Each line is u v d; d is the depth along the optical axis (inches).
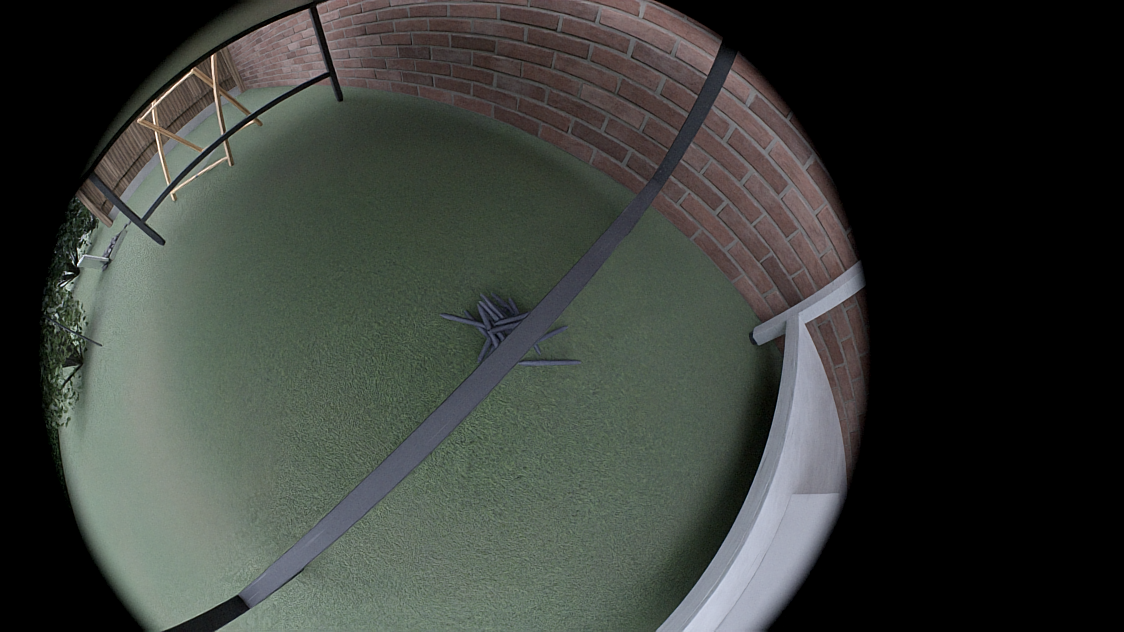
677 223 25.79
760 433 18.46
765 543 7.64
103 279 33.05
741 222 17.45
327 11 19.43
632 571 16.21
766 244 15.88
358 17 20.96
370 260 25.43
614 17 8.46
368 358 22.58
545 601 16.13
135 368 23.35
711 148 14.50
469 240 25.71
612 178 28.68
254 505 18.86
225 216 30.01
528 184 28.13
